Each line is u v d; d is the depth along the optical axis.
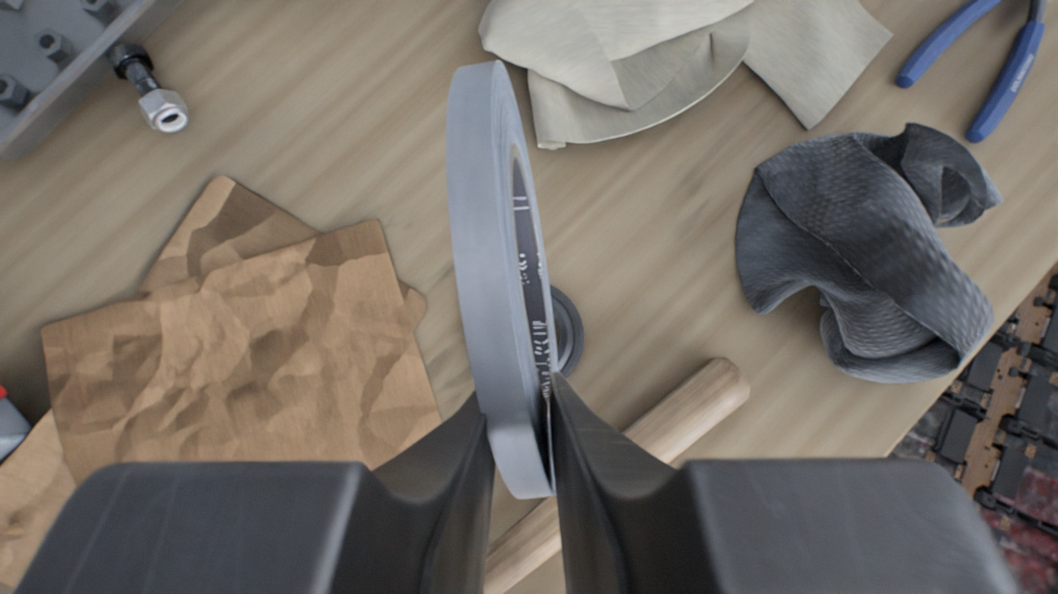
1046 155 0.362
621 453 0.090
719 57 0.354
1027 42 0.357
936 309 0.281
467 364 0.337
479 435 0.100
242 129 0.349
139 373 0.328
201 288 0.334
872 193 0.309
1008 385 1.099
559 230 0.348
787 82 0.352
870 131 0.361
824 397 0.341
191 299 0.333
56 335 0.328
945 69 0.367
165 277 0.335
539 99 0.340
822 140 0.355
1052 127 0.365
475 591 0.105
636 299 0.345
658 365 0.341
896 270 0.289
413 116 0.353
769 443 0.337
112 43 0.331
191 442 0.325
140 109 0.348
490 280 0.105
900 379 0.308
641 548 0.052
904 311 0.287
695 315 0.345
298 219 0.344
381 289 0.337
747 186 0.354
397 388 0.332
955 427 1.075
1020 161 0.361
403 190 0.348
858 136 0.338
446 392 0.335
